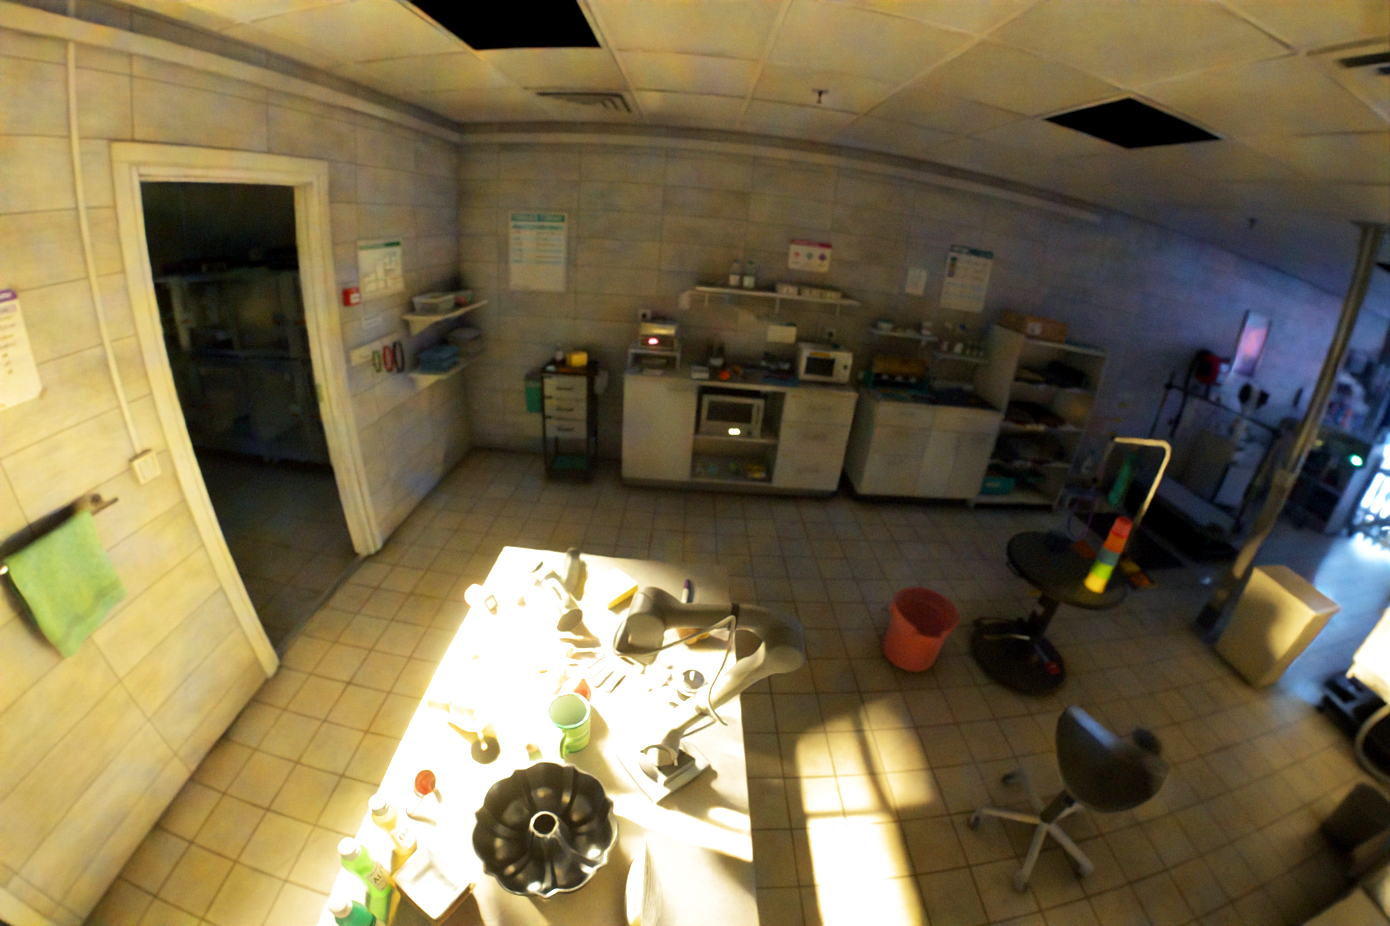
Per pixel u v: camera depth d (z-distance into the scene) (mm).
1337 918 593
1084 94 1348
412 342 2856
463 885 602
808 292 3306
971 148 2519
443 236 3073
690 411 3337
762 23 1347
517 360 3667
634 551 2880
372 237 2291
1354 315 1473
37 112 621
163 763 1054
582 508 3261
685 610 742
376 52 1539
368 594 2235
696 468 3611
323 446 3175
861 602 2591
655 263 3413
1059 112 1567
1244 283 3380
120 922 657
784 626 750
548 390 3276
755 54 1633
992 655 2172
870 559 2974
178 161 1090
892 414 3320
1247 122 1063
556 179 3173
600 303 3515
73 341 857
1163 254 3321
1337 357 1575
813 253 3383
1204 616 2248
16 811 544
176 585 1231
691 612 739
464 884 603
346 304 2131
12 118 564
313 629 1945
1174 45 849
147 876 807
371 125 2082
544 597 1251
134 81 863
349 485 2348
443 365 2879
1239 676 1899
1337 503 3325
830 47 1473
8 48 495
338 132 1855
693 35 1497
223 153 1261
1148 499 1826
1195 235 3175
